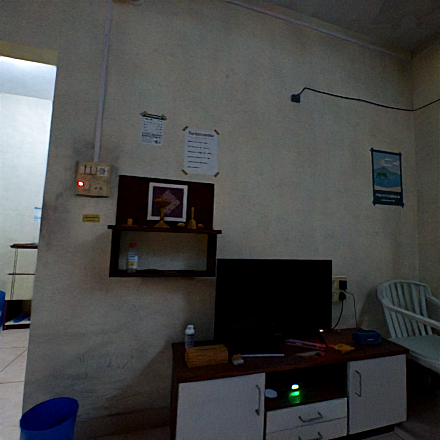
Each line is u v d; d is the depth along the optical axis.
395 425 1.388
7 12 1.275
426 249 1.894
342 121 1.833
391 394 1.295
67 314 1.257
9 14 1.277
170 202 1.289
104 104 1.377
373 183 1.872
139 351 1.337
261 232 1.584
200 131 1.519
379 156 1.909
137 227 1.158
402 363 1.330
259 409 1.053
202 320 1.442
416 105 2.029
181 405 1.000
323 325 1.422
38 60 1.409
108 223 1.340
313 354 1.245
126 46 1.433
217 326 1.251
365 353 1.272
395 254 1.885
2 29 1.264
